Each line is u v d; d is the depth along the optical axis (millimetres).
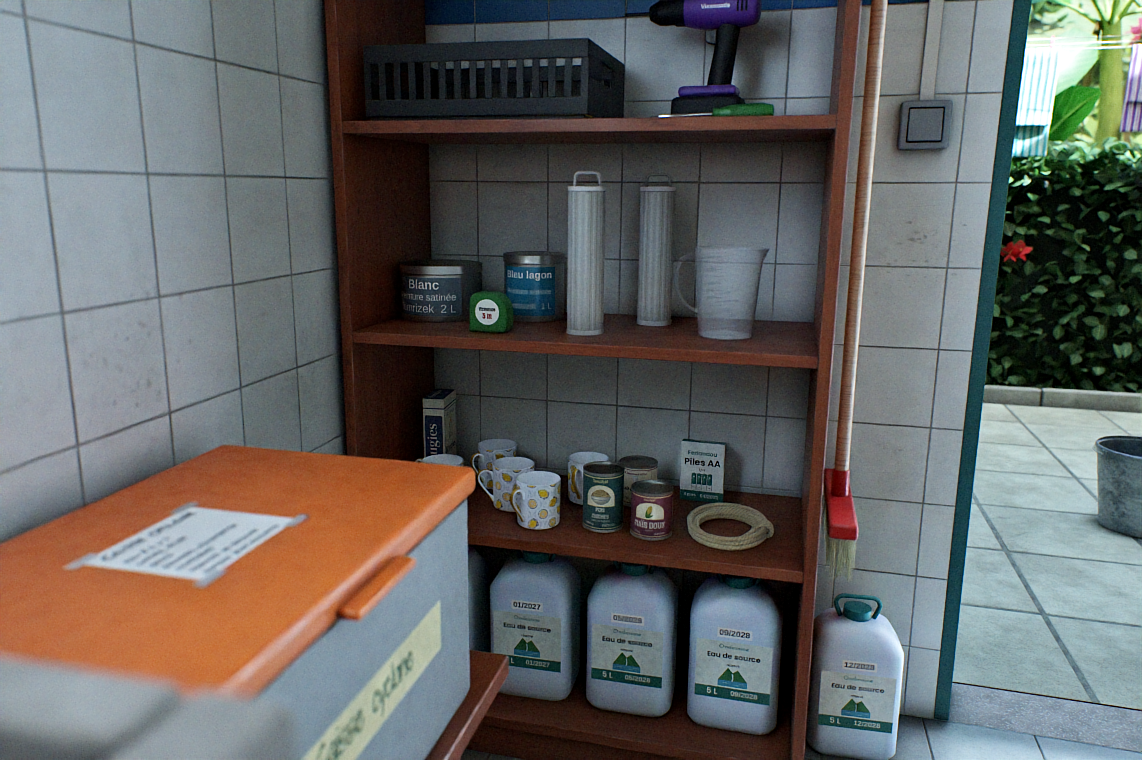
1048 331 4395
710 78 1486
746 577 1537
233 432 1252
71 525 887
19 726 306
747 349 1365
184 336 1138
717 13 1449
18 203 887
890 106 1541
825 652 1591
